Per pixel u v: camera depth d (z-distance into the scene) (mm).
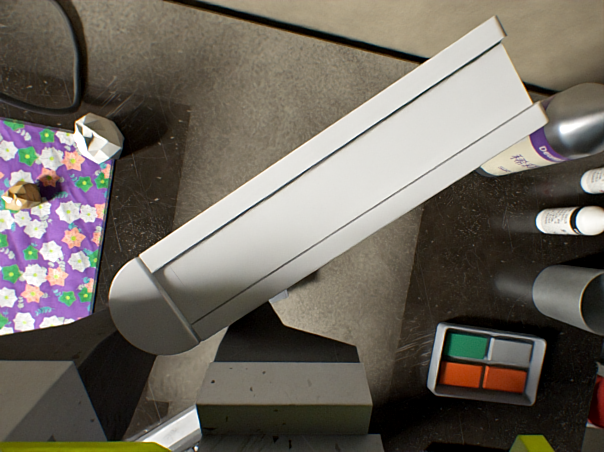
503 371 434
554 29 338
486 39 76
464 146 82
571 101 278
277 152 392
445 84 79
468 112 80
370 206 84
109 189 371
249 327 90
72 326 89
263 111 387
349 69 397
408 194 81
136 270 84
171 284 87
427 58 428
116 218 375
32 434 60
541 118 79
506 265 437
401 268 419
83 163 366
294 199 83
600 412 1240
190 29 372
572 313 385
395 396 428
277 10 383
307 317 408
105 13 361
